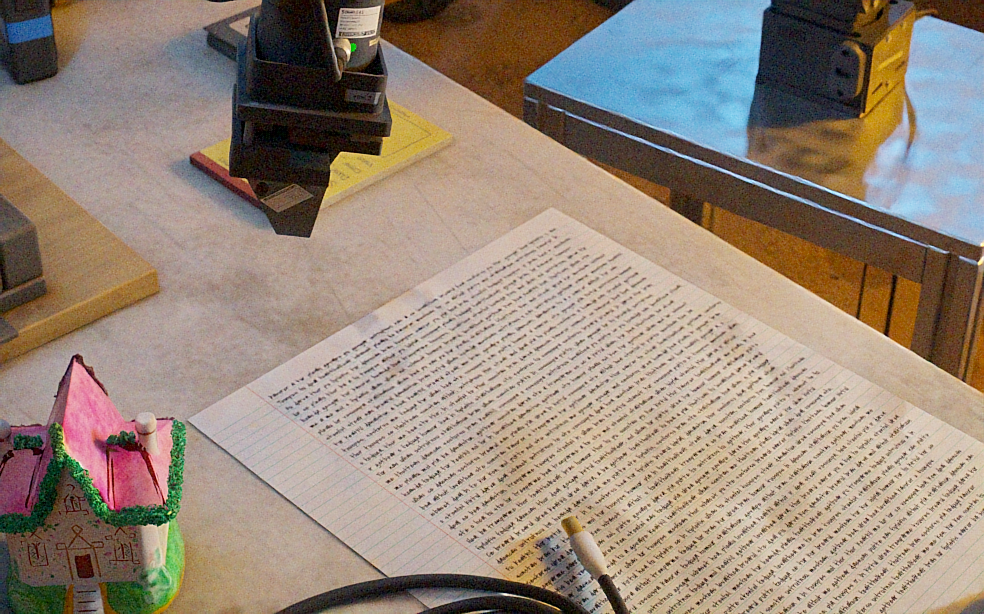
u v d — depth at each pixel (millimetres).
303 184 777
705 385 989
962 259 1230
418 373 991
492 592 848
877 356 1016
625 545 879
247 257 1083
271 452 930
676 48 1450
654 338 1024
